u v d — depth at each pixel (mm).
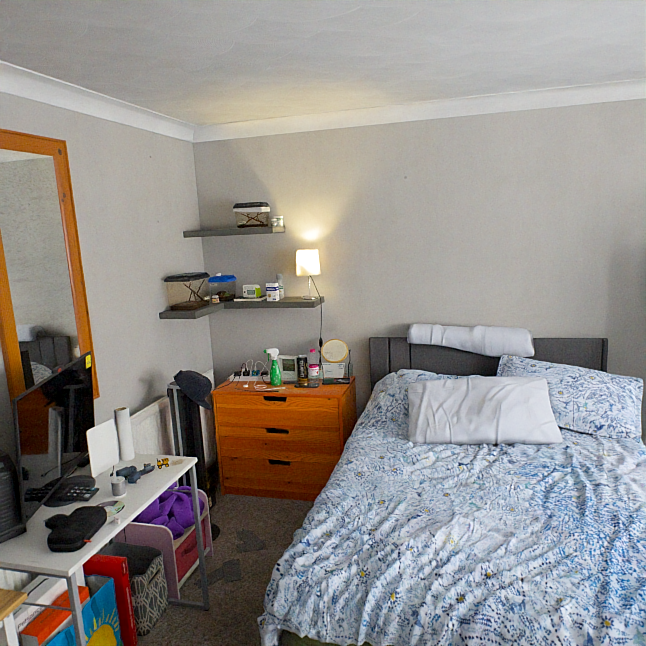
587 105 2882
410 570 1645
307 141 3298
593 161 2926
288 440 3252
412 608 1521
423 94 2847
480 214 3125
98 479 2136
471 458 2389
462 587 1551
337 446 3177
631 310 3018
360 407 3541
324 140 3271
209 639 2234
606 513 1902
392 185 3220
